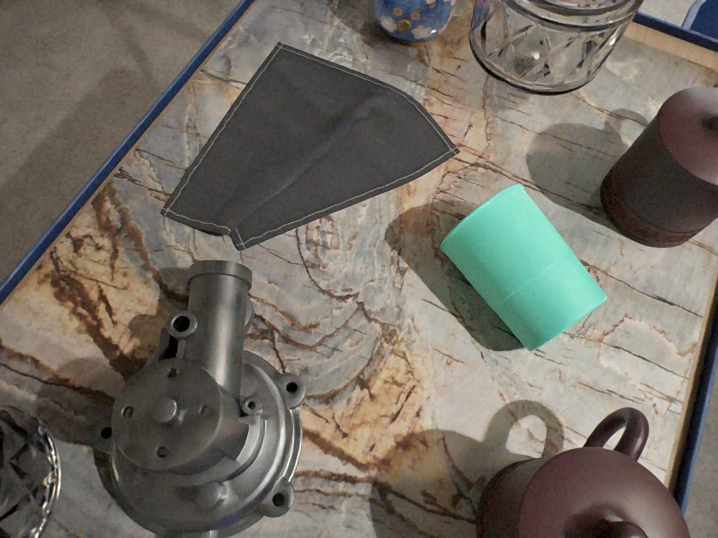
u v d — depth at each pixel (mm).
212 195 431
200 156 448
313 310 398
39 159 1378
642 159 386
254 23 513
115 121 1436
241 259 413
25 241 1283
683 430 376
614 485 266
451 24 523
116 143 1407
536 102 488
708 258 430
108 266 406
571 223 438
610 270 422
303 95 479
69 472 347
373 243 423
